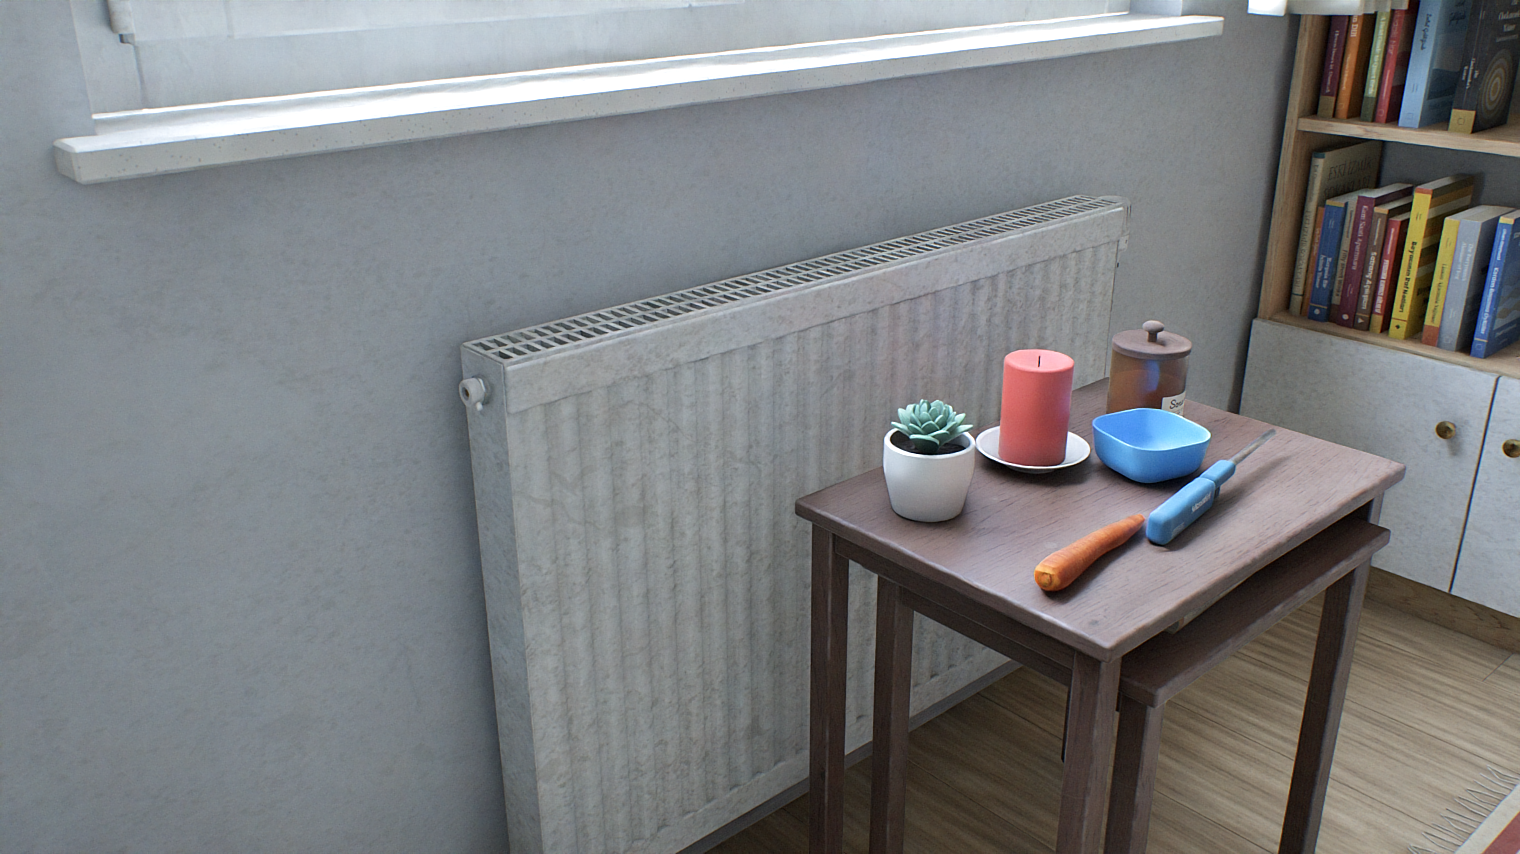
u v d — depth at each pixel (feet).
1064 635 3.369
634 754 4.317
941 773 5.618
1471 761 5.671
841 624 4.218
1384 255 6.509
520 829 4.246
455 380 3.829
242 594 3.568
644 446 3.963
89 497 3.222
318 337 3.505
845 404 4.530
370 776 4.026
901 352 4.629
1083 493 4.107
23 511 3.128
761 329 4.128
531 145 3.777
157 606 3.417
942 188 5.048
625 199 4.055
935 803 5.433
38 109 2.909
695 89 3.911
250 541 3.540
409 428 3.771
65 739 3.353
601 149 3.942
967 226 4.963
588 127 3.889
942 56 4.596
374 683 3.939
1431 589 6.717
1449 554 6.439
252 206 3.288
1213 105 6.195
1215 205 6.471
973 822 5.319
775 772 4.822
